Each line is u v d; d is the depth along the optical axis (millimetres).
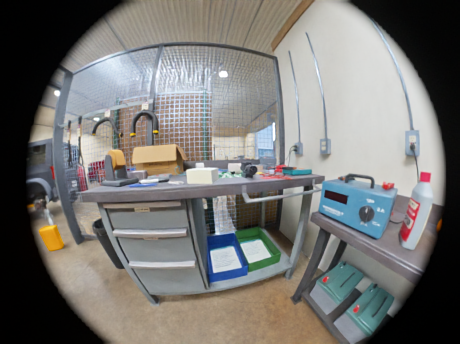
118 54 554
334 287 333
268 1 940
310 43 540
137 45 1680
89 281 359
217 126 12371
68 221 583
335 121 615
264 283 702
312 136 848
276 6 1037
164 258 418
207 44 819
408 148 198
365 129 426
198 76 4050
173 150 655
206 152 1117
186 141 1084
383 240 172
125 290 468
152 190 331
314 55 567
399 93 175
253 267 672
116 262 618
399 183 270
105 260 653
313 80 691
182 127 962
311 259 453
